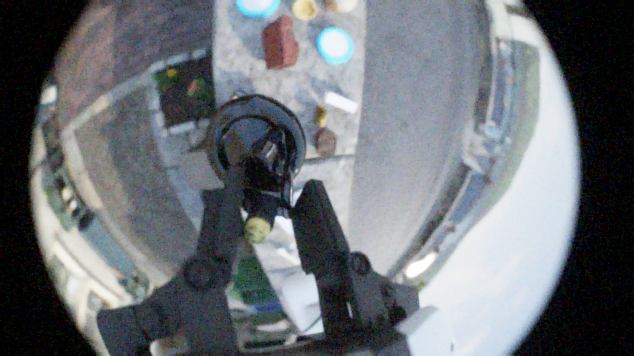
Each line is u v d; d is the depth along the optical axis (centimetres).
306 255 6.6
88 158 61.3
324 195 7.0
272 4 21.9
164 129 90.8
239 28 24.6
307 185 7.7
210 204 5.2
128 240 131.1
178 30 62.3
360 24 30.2
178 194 132.4
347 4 22.0
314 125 43.2
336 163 52.1
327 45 31.1
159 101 79.9
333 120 44.0
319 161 50.3
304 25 28.2
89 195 73.7
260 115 12.3
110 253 94.7
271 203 6.7
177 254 173.1
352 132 47.8
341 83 38.9
